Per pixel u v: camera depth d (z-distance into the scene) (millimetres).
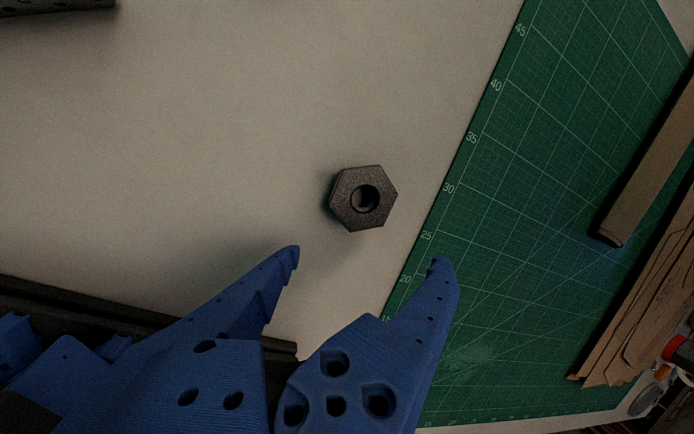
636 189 280
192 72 148
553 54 212
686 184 346
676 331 543
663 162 277
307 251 207
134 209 162
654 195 294
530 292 309
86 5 122
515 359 350
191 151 161
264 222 190
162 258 177
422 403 58
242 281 87
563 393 442
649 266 361
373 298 242
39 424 85
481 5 184
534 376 385
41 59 126
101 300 170
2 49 120
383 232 222
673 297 422
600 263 338
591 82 234
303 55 162
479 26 189
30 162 138
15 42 121
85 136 142
